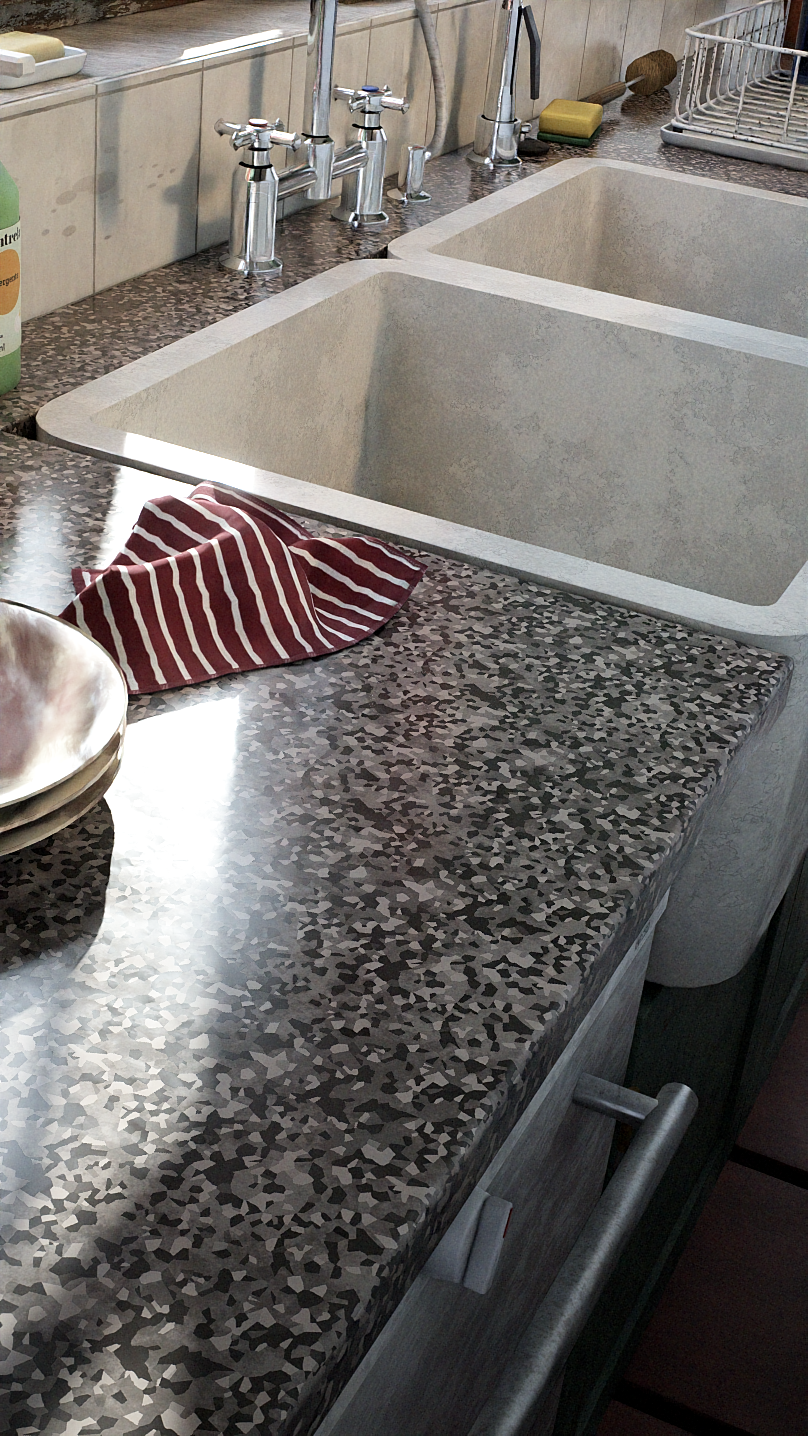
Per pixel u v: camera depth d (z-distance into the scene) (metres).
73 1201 0.593
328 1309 0.564
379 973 0.712
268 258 1.495
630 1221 0.876
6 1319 0.548
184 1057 0.659
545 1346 0.800
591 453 1.516
